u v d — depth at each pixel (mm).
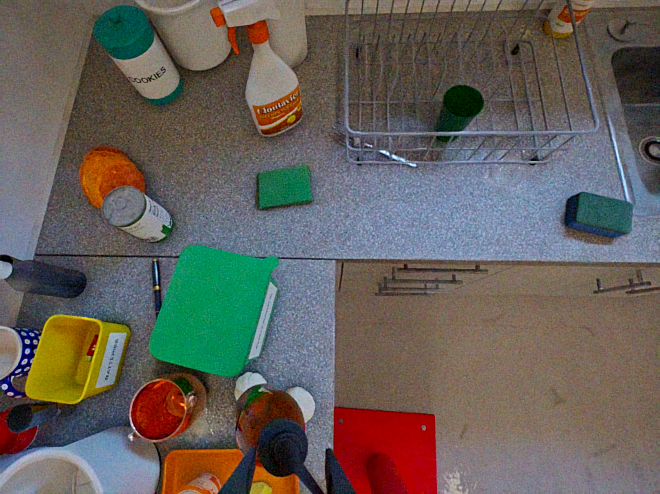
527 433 1318
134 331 594
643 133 832
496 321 1437
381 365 1413
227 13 431
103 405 563
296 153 673
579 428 1314
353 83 712
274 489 516
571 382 1359
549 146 625
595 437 1303
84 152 699
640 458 1277
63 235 651
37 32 657
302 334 578
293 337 577
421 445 1314
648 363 1364
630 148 638
